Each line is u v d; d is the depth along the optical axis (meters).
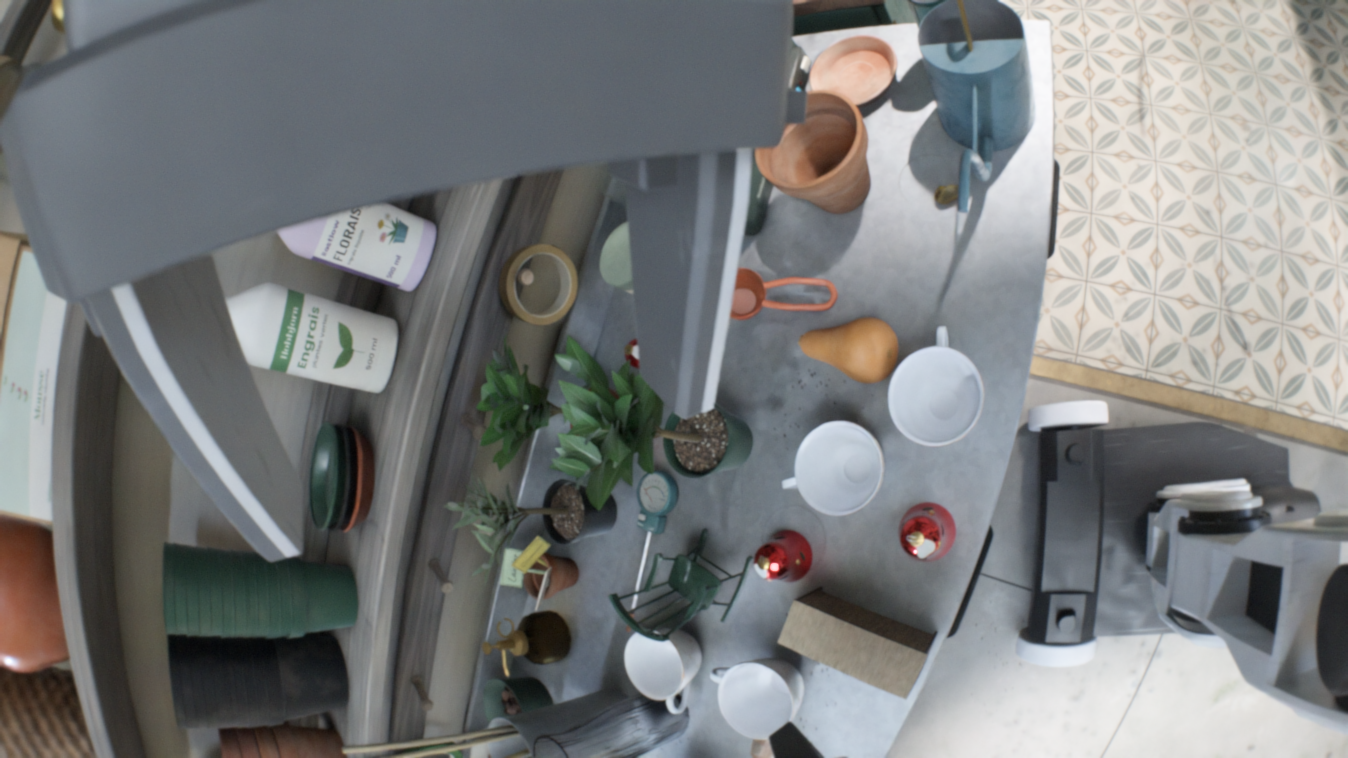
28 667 0.122
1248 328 0.716
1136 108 0.967
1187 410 0.802
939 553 0.421
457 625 0.706
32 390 0.156
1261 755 0.391
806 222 0.616
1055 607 0.766
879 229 0.553
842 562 0.492
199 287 0.057
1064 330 1.049
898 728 0.400
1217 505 0.363
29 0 0.116
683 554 0.555
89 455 0.212
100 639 0.202
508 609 0.744
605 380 0.489
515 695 0.645
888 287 0.533
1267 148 0.685
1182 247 0.861
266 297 0.339
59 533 0.160
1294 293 0.628
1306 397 0.577
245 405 0.068
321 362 0.382
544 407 0.568
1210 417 0.758
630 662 0.540
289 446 0.483
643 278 0.106
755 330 0.628
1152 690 0.671
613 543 0.688
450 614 0.694
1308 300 0.596
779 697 0.477
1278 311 0.659
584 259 0.758
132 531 0.324
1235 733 0.472
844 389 0.540
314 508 0.427
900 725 0.400
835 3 0.629
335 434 0.406
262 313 0.334
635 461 0.698
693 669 0.510
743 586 0.553
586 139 0.052
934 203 0.516
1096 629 0.720
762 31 0.056
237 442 0.060
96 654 0.182
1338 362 0.517
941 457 0.457
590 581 0.698
